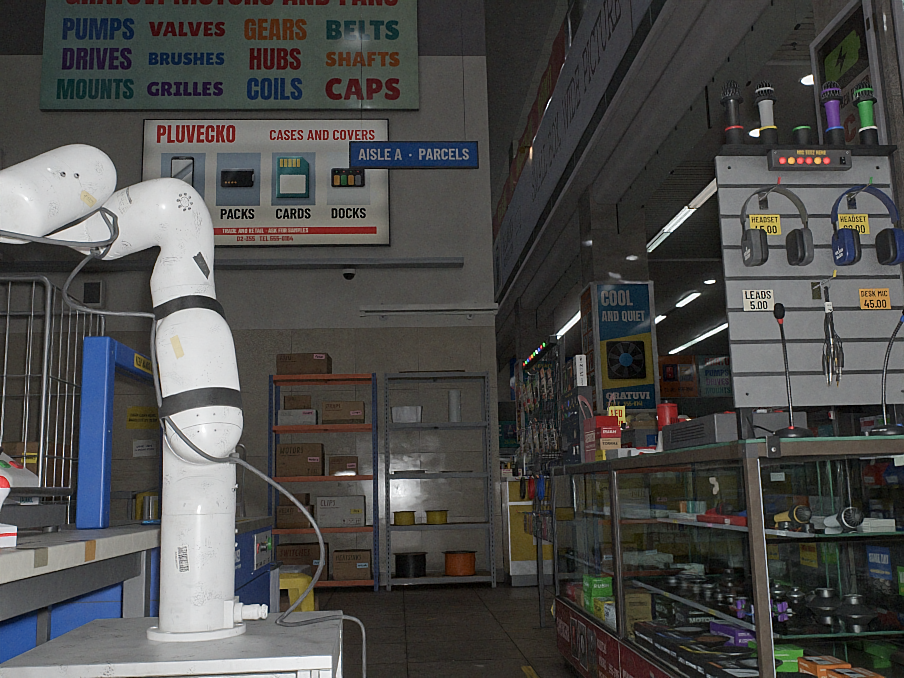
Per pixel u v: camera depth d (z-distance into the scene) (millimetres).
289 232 8689
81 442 2320
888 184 2230
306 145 8849
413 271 8762
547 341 4834
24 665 977
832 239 2157
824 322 2102
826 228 2194
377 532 7837
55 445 3462
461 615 6162
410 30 9114
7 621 2225
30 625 2227
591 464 3549
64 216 1045
